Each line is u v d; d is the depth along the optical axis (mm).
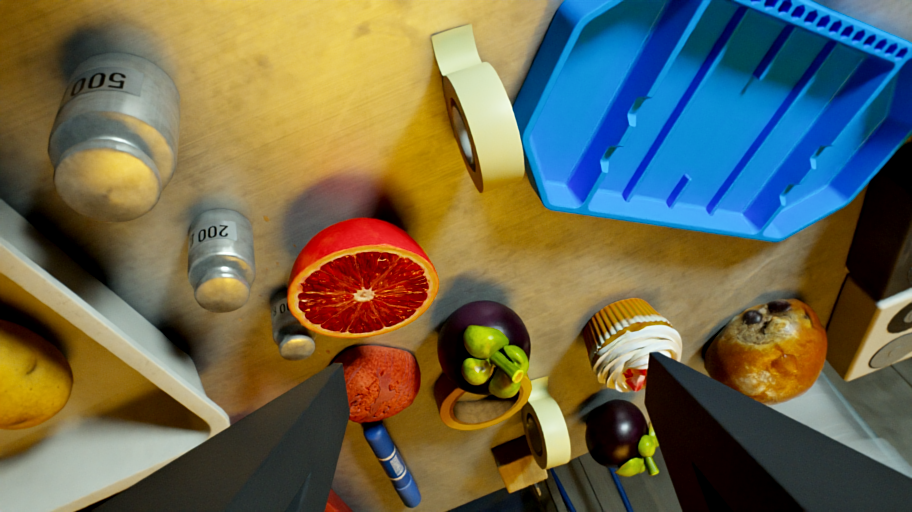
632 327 425
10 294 296
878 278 469
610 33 291
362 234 289
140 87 225
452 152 316
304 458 84
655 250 419
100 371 347
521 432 542
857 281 508
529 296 414
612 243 401
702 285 465
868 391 1661
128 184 209
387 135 298
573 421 556
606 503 1654
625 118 312
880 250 453
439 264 369
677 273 445
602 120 325
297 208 313
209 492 66
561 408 533
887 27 341
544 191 325
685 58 313
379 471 519
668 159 360
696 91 323
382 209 329
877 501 59
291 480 80
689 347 524
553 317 439
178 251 310
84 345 330
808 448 68
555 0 275
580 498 1685
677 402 88
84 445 359
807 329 483
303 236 326
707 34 307
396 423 475
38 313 308
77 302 253
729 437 73
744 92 341
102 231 290
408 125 298
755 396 498
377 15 257
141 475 345
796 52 331
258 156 286
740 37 314
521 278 399
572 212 342
